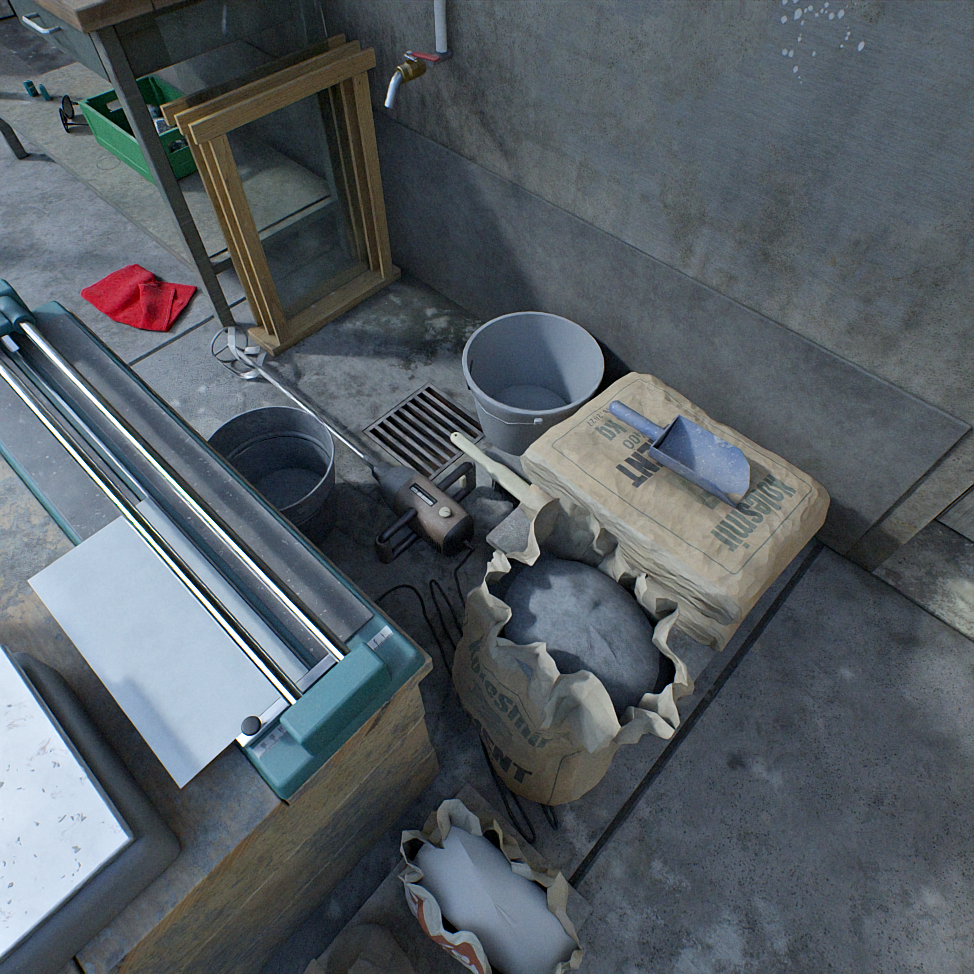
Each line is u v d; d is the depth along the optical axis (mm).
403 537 1541
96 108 2014
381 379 1826
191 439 810
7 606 713
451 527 1422
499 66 1362
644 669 867
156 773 619
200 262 1723
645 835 1195
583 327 1664
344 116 1701
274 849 732
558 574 935
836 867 1169
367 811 973
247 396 1786
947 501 1256
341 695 578
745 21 993
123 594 685
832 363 1235
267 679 593
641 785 1249
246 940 881
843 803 1228
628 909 1131
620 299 1515
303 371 1840
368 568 1495
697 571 1118
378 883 1148
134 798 555
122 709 619
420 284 2056
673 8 1054
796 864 1171
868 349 1178
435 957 1073
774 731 1301
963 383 1098
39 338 831
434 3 1334
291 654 649
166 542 671
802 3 929
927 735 1300
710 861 1173
